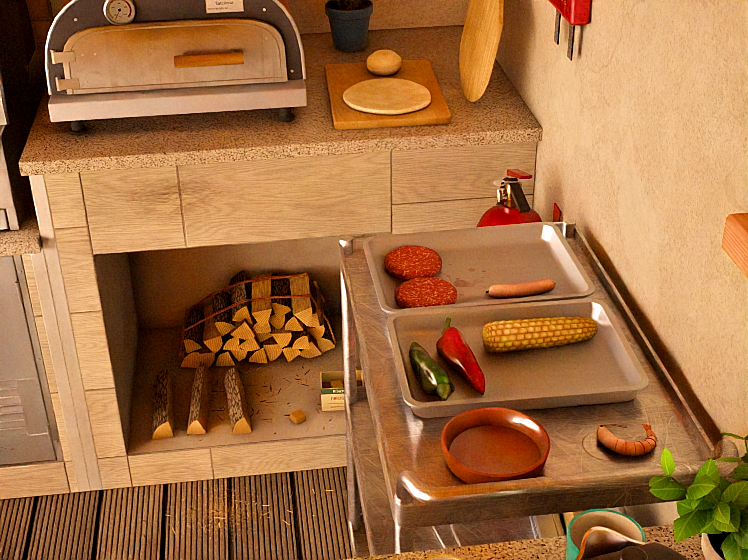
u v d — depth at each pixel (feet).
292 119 7.709
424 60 8.566
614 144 6.097
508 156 7.726
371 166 7.629
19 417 8.329
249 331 9.518
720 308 4.863
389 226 7.893
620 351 5.490
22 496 8.724
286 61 7.552
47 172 7.234
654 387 5.353
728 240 3.047
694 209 5.063
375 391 5.357
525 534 6.057
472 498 4.314
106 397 8.339
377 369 5.517
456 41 9.123
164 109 7.424
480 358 5.569
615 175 6.122
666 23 5.219
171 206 7.587
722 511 3.412
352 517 7.607
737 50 4.495
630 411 5.193
